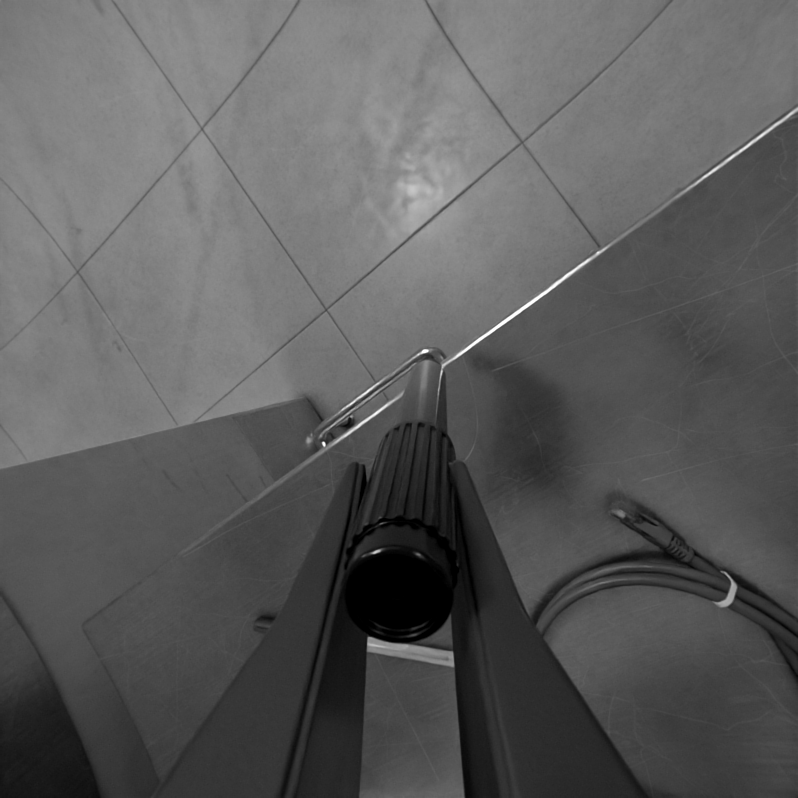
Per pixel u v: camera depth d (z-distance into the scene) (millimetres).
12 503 528
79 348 1438
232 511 781
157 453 723
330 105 1106
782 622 212
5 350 1522
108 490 621
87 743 476
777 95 878
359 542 54
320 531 65
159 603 334
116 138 1292
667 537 218
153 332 1348
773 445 211
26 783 447
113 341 1396
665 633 235
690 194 207
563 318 229
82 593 528
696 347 214
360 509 62
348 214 1129
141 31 1222
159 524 654
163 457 728
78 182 1349
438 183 1058
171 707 343
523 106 985
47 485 564
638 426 226
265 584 304
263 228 1200
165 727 346
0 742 445
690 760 241
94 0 1244
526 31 967
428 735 283
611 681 246
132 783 487
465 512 67
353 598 52
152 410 1387
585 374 230
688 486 223
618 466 231
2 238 1453
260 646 52
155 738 350
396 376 337
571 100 958
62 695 477
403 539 51
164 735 347
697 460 220
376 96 1071
